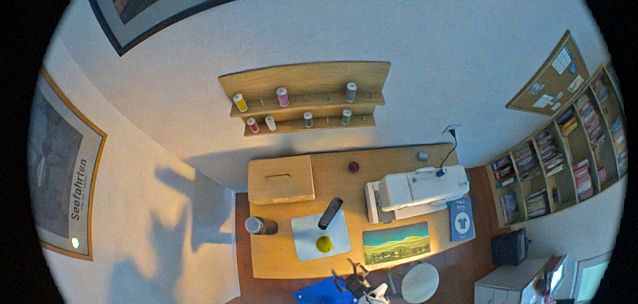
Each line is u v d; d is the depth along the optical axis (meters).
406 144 0.991
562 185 0.721
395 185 0.605
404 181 0.611
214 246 1.078
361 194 0.878
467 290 1.202
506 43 0.327
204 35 0.308
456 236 0.773
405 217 0.755
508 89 0.532
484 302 0.951
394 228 0.811
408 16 0.325
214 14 0.269
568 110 0.527
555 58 0.261
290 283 1.300
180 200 0.817
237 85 0.466
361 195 0.876
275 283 1.293
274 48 0.392
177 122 0.572
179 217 0.780
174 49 0.308
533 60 0.342
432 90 0.577
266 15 0.306
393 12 0.319
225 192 1.407
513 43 0.315
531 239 1.052
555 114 0.687
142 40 0.224
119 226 0.357
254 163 0.796
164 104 0.467
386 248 0.774
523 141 1.129
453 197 0.639
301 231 0.801
